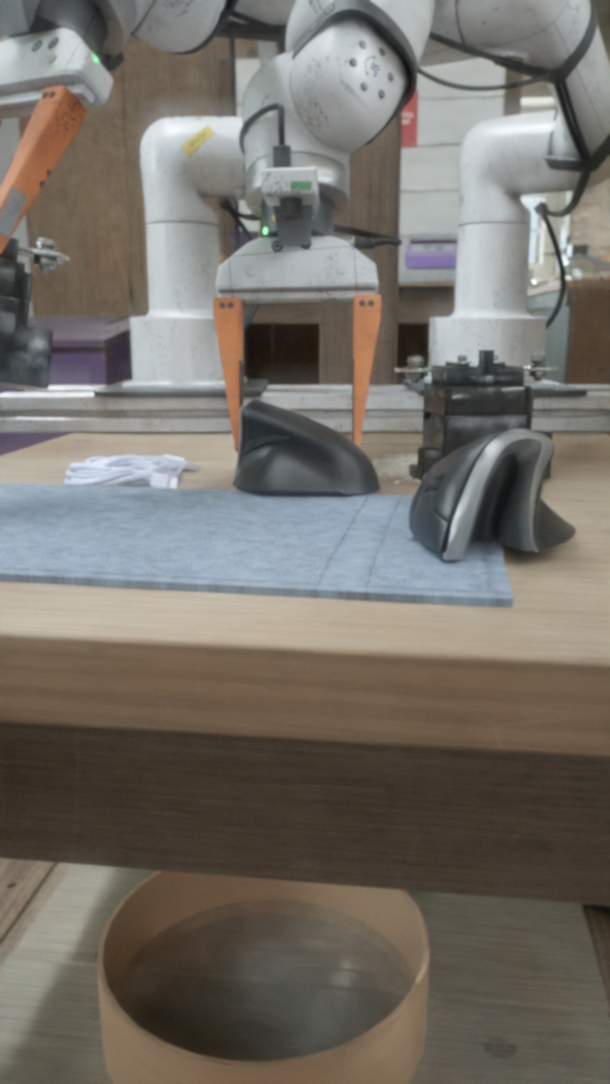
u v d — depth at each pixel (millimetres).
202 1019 699
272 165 626
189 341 954
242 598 391
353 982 738
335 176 633
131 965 757
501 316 965
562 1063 676
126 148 2841
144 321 960
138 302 2952
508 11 733
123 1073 637
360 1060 606
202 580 403
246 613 371
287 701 341
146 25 586
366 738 340
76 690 351
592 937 1100
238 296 653
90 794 407
